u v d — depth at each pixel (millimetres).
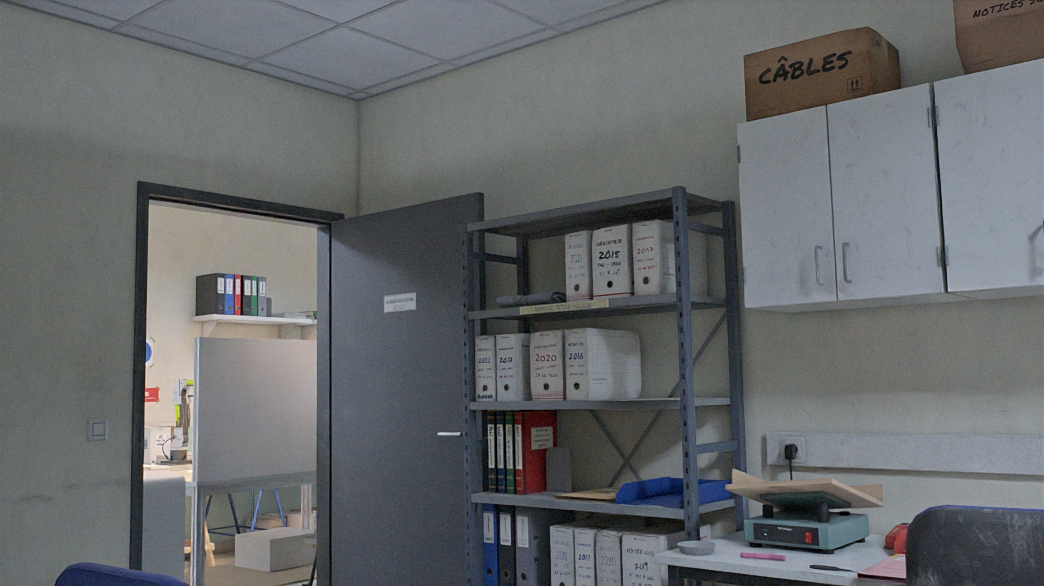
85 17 3700
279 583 4949
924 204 2662
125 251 3816
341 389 4470
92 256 3711
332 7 3654
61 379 3581
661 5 3674
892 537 2717
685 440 3061
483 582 3601
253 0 3573
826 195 2849
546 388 3465
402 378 4203
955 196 2610
